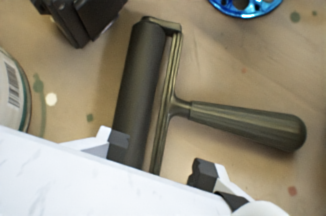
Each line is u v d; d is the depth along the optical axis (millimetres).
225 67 262
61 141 255
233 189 129
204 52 265
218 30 268
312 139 249
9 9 277
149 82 235
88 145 122
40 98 262
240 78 260
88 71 265
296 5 270
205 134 252
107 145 131
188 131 253
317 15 267
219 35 267
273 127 227
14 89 232
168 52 266
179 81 261
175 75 245
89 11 224
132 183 91
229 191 129
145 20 244
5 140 89
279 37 265
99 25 251
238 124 231
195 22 270
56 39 271
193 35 268
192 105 236
